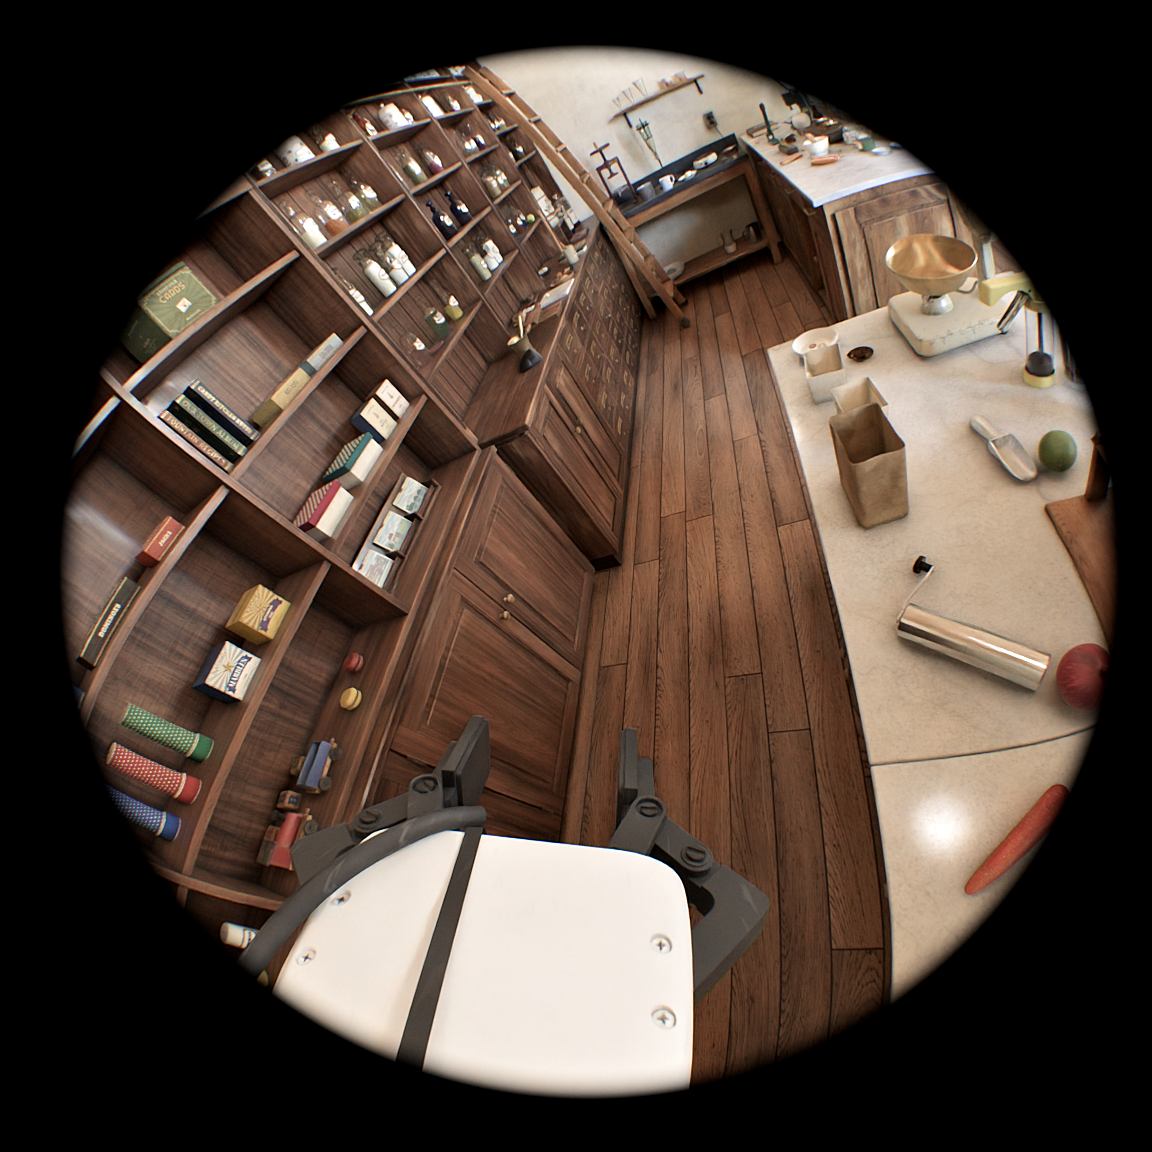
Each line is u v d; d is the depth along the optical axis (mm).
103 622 694
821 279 2588
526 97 2929
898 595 644
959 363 820
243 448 1004
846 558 722
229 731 842
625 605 2117
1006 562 583
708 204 3448
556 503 1987
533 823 1431
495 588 1537
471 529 1499
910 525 694
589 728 1832
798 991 1019
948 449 731
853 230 1638
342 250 1596
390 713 1080
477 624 1425
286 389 1121
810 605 1660
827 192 1573
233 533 1042
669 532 2250
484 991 86
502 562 1605
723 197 3389
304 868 130
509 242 2501
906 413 821
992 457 679
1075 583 513
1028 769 441
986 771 467
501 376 2118
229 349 1166
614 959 96
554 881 117
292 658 1175
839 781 1286
